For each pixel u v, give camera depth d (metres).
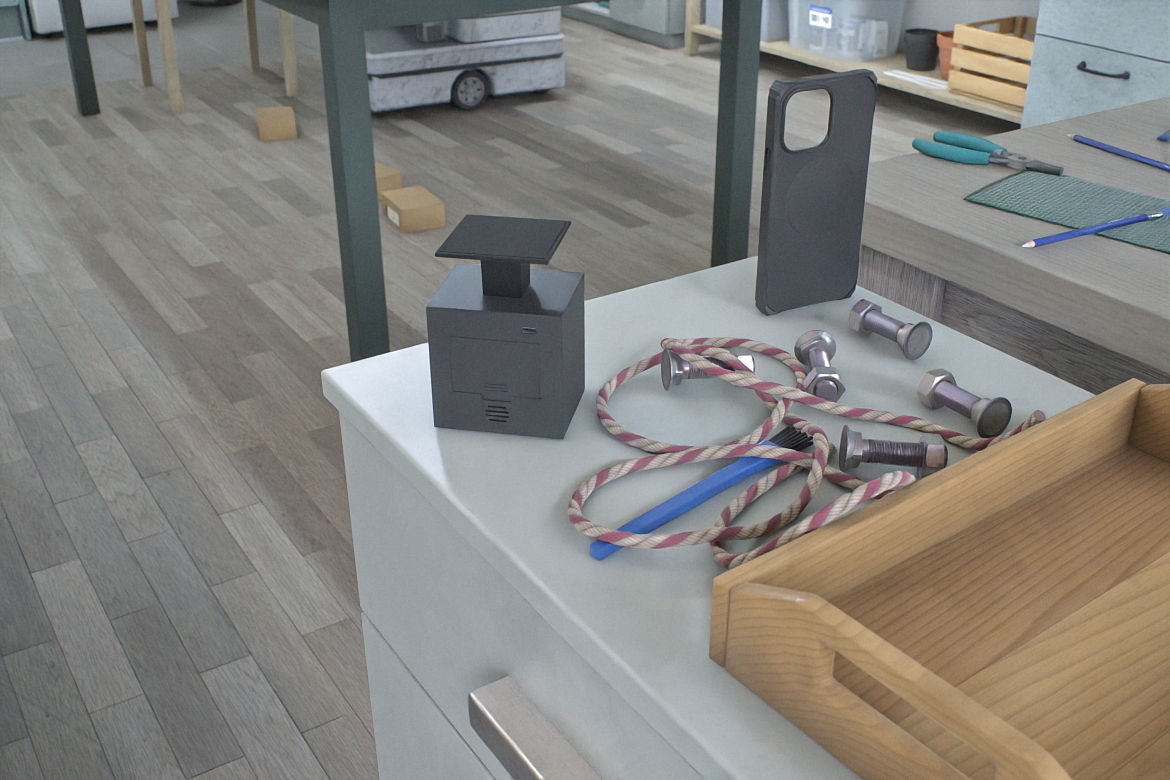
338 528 1.879
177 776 1.421
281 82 4.420
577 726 0.620
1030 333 0.909
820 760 0.492
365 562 0.853
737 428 0.733
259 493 1.968
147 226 3.079
